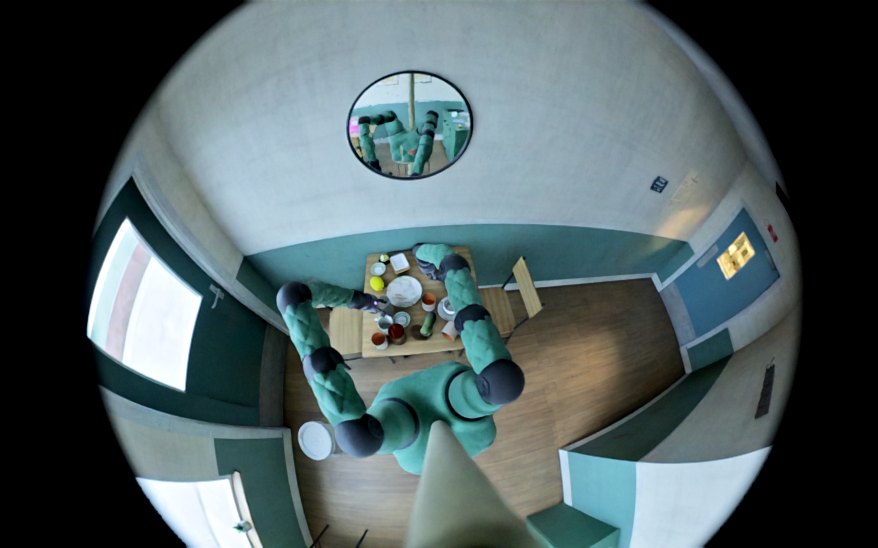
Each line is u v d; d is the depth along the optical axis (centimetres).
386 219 122.1
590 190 112.8
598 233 152.5
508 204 122.9
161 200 33.0
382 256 135.8
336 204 105.1
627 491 61.6
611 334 201.2
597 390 172.0
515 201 121.0
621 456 81.9
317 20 20.4
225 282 98.2
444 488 8.1
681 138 58.2
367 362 179.8
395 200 111.1
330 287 65.5
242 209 86.1
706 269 141.7
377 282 124.9
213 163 53.4
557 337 198.5
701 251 146.1
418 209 119.4
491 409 51.2
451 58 49.0
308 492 114.5
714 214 110.7
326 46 33.4
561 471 135.8
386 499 122.9
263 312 140.7
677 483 31.7
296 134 64.1
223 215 82.9
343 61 42.2
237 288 110.0
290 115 55.0
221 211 79.9
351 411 40.4
